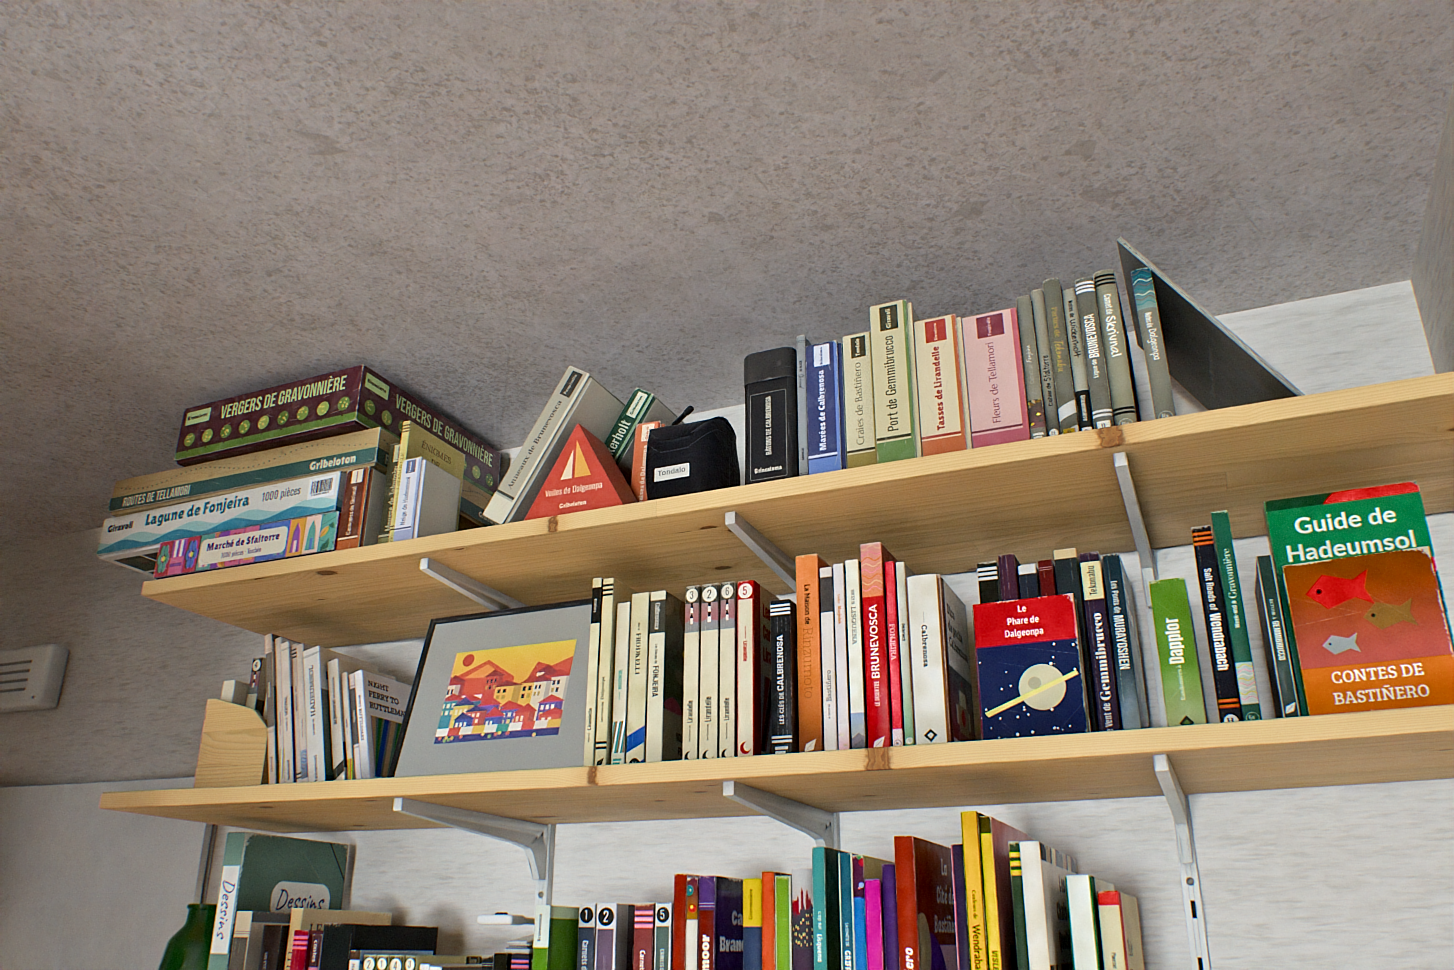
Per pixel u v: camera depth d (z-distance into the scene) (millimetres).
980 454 970
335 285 1194
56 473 1671
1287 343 1198
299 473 1314
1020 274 1169
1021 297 1030
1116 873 1082
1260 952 1009
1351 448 929
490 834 1225
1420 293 1134
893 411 1030
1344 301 1189
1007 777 952
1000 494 1027
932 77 906
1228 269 1156
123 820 1601
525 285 1194
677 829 1279
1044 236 1107
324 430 1300
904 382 1036
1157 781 980
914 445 1009
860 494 1028
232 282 1189
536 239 1117
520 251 1136
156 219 1084
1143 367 1253
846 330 1277
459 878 1369
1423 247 1090
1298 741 794
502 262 1155
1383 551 896
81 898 1581
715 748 1038
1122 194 1043
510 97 930
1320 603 865
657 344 1309
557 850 1330
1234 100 925
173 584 1320
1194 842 1064
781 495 1034
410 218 1085
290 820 1323
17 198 1051
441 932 1352
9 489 1731
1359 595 854
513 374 1378
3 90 916
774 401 1092
